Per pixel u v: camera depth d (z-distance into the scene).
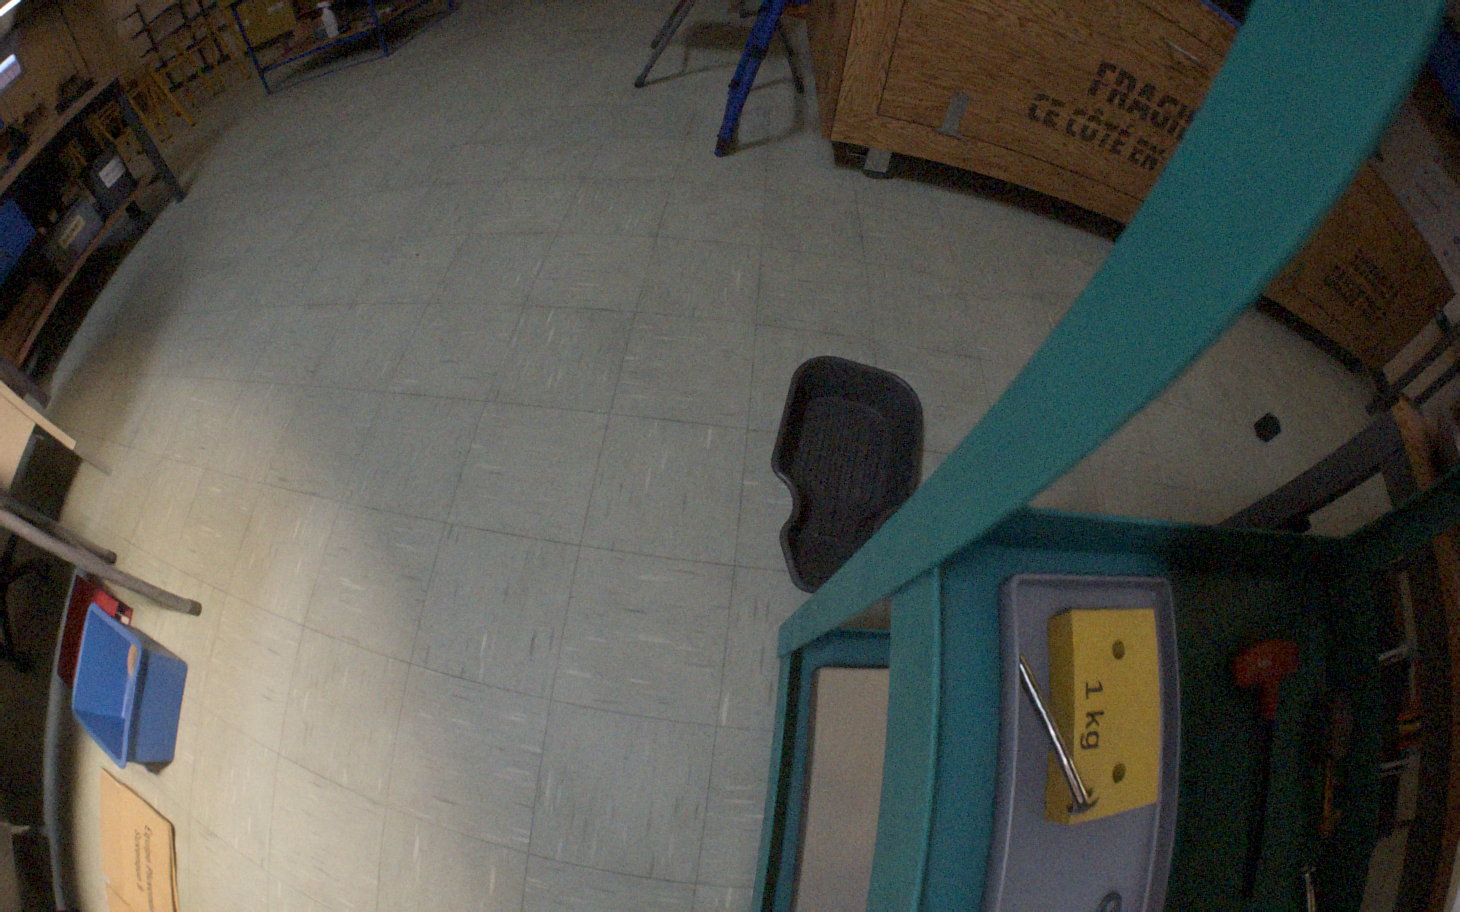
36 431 0.591
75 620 0.536
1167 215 0.064
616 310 0.952
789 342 0.922
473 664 0.656
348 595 0.689
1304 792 0.132
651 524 0.760
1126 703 0.168
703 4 2.024
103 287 1.165
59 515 0.691
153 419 0.839
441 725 0.611
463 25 2.038
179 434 0.820
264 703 0.590
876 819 0.392
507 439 0.822
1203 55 0.532
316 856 0.486
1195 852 0.139
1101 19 0.596
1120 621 0.187
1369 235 0.556
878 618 0.697
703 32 1.759
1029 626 0.208
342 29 1.765
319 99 1.699
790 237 1.062
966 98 0.887
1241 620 0.201
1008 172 1.029
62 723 0.447
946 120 0.952
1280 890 0.100
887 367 0.902
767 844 0.382
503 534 0.747
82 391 0.895
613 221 1.080
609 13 1.947
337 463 0.795
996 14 0.687
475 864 0.520
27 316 0.749
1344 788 0.114
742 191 1.141
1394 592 0.429
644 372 0.885
